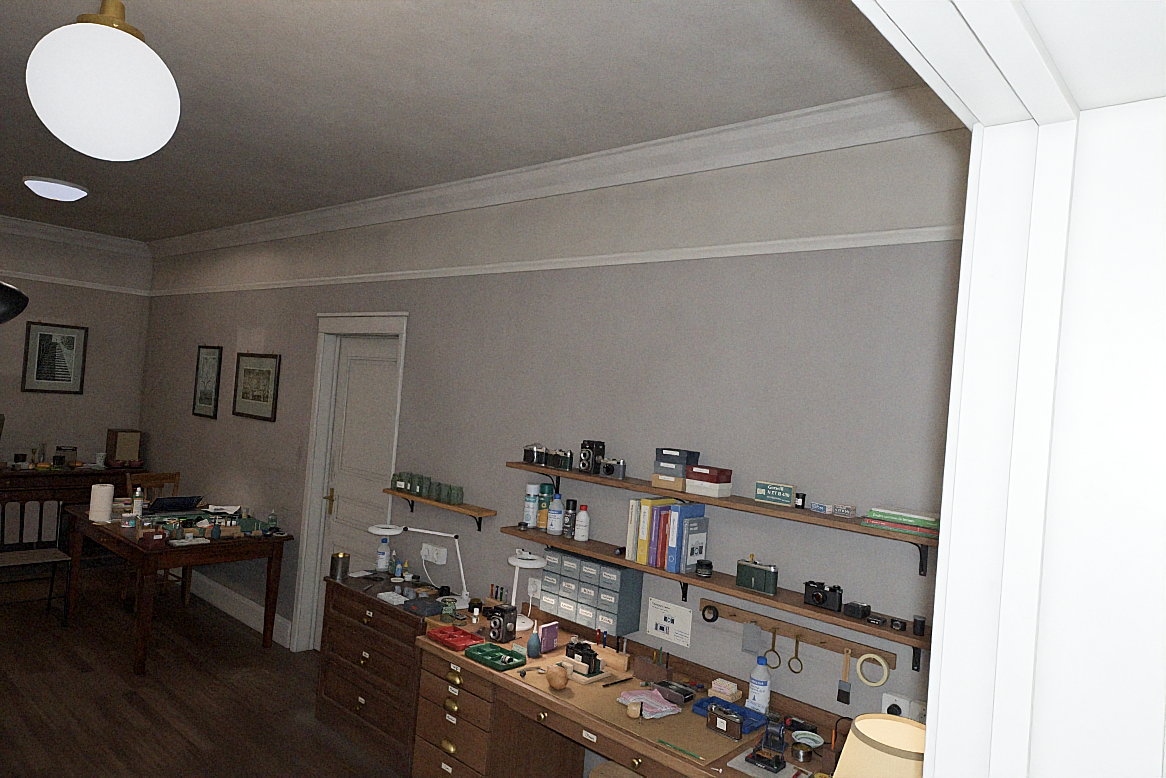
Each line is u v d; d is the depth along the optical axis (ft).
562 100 9.049
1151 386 1.869
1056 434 1.993
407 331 14.297
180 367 21.498
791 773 7.228
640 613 10.271
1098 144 1.973
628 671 9.554
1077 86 1.870
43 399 21.566
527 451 11.209
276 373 17.515
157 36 8.285
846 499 8.472
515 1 6.853
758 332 9.331
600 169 10.988
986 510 2.091
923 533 7.317
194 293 21.128
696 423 9.854
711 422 9.703
